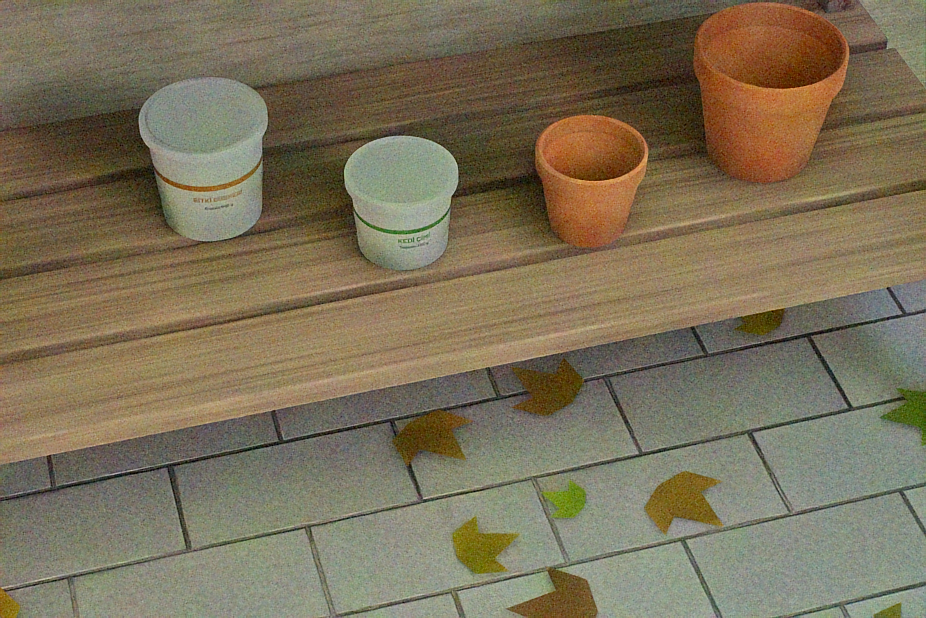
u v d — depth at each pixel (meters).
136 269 1.545
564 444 1.710
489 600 1.584
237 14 1.690
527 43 1.771
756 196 1.613
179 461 1.695
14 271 1.552
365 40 1.746
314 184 1.623
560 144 1.565
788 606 1.580
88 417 1.427
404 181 1.511
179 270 1.544
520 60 1.752
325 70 1.756
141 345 1.482
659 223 1.588
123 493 1.667
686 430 1.723
